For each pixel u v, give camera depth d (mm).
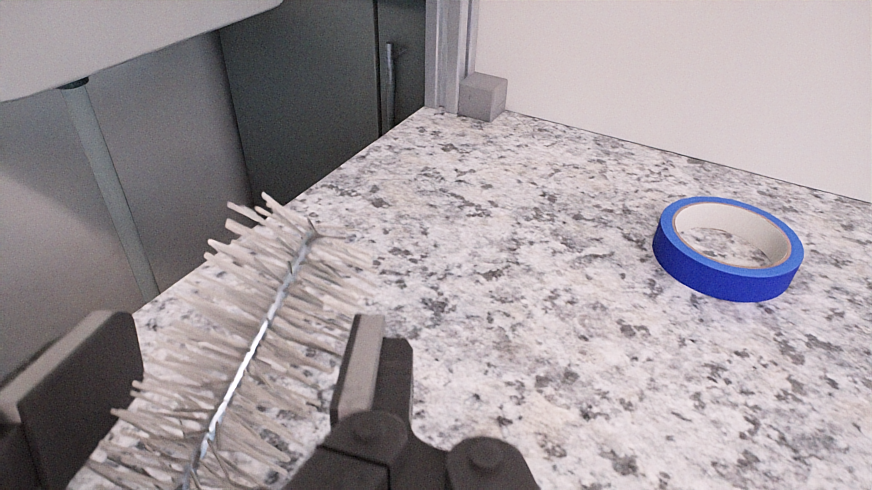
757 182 530
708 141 546
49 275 905
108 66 473
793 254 408
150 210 1032
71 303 954
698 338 377
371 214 475
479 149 565
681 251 408
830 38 458
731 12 481
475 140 579
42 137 828
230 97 1109
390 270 421
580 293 407
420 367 352
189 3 514
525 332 377
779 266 398
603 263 434
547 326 382
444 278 416
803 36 466
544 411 330
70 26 431
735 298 402
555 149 569
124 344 132
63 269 922
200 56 1018
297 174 1105
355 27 860
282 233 136
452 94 610
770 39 478
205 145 1093
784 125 507
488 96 593
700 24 497
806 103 490
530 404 333
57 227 891
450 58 588
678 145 562
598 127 593
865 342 378
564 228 467
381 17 829
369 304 393
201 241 1164
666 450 312
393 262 428
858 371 358
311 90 971
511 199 498
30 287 884
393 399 109
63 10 421
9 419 101
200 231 1153
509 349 365
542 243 451
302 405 129
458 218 474
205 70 1037
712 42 500
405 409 107
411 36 822
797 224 480
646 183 524
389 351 125
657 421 326
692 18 498
